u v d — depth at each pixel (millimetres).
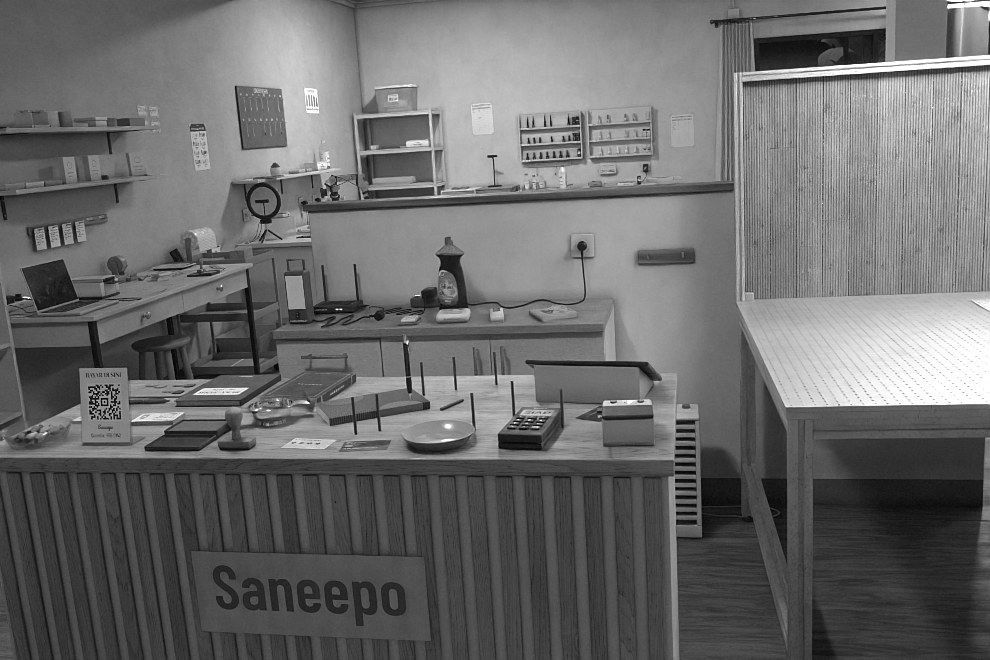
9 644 2928
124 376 1800
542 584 1641
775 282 3330
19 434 1841
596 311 3334
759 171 3261
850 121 3183
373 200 3698
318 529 1700
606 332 3232
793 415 2111
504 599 1660
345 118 9074
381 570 1689
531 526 1622
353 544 1702
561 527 1612
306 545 1720
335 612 1724
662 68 8954
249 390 2101
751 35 8640
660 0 8831
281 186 7590
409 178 9363
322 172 7929
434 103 9421
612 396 1865
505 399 1953
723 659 2602
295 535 1711
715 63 8857
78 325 4208
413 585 1683
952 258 3224
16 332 4275
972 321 2807
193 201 6243
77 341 4226
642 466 1559
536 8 9052
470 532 1654
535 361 1902
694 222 3449
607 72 9054
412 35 9321
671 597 1611
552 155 9303
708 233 3448
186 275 5318
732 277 3465
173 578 1778
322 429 1830
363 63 9469
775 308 3176
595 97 9123
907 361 2417
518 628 1667
